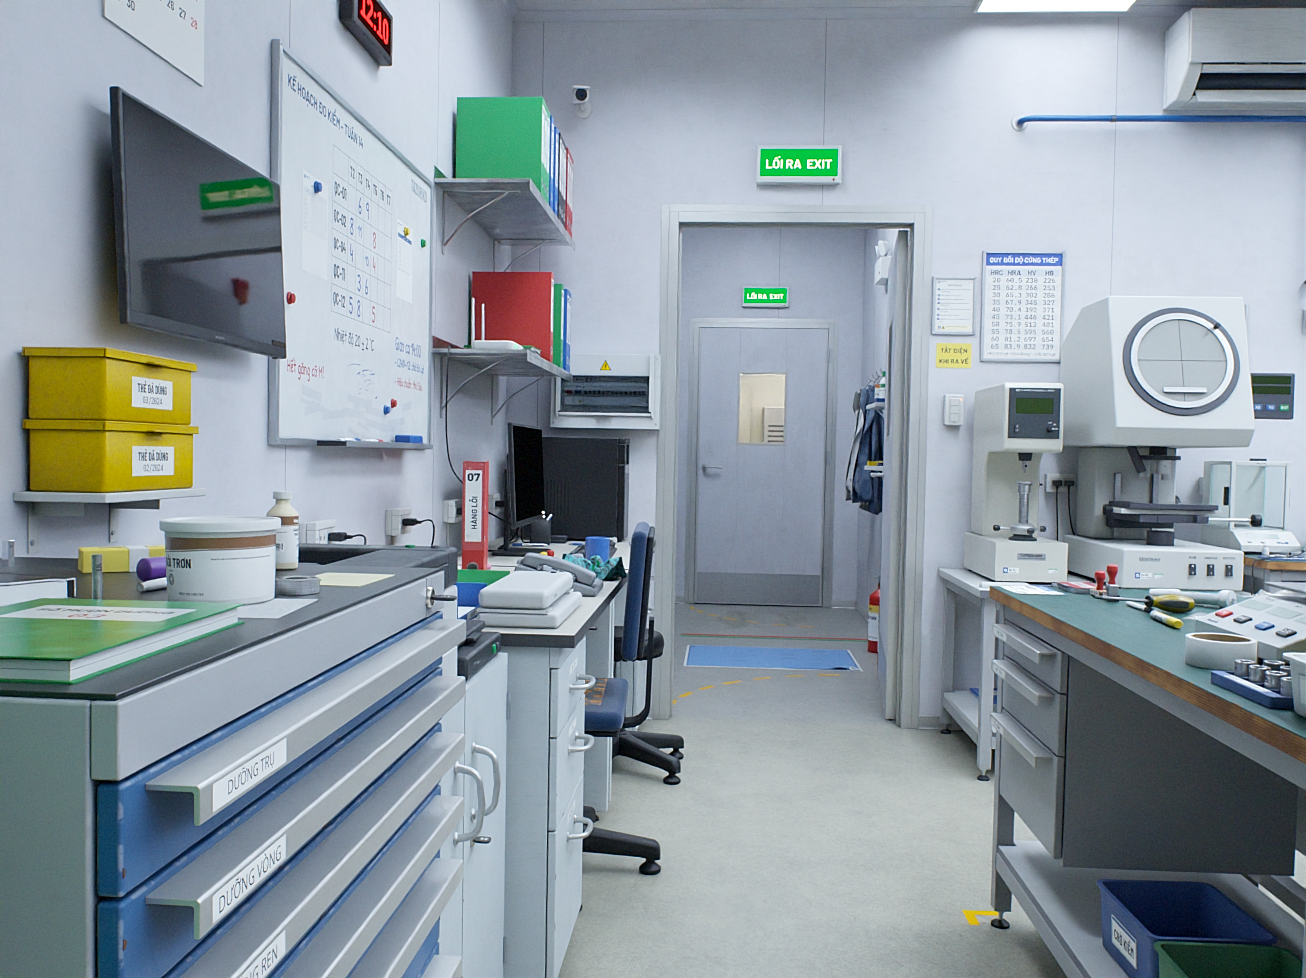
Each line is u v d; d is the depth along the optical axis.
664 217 4.441
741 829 3.192
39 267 1.429
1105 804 2.098
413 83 3.095
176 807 0.677
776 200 4.409
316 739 0.820
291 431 2.249
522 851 2.092
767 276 7.981
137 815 0.632
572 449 4.275
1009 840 2.531
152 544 1.730
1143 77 4.289
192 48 1.813
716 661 5.801
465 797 1.717
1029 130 4.328
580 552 3.548
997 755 2.543
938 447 4.393
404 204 2.996
